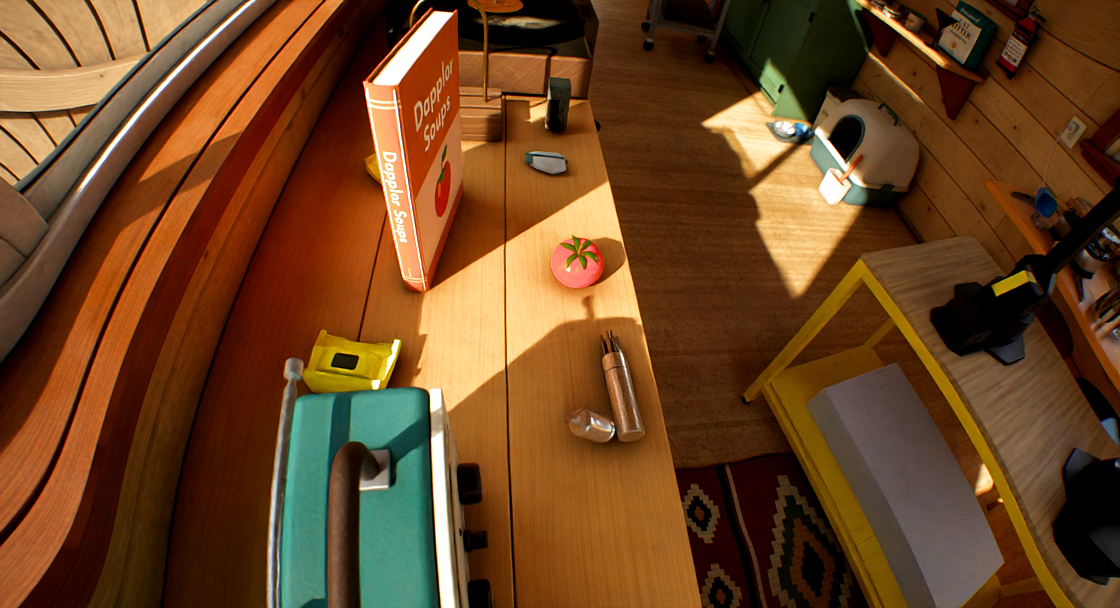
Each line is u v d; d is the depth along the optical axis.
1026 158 1.418
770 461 1.246
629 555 0.350
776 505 1.168
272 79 0.455
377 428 0.232
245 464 0.344
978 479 1.269
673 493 0.388
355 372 0.386
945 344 0.754
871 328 1.638
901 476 0.997
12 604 0.143
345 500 0.167
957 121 1.768
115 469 0.205
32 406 0.194
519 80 0.735
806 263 1.813
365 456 0.193
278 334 0.427
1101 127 1.041
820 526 1.139
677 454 1.236
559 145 0.692
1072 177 1.199
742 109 2.602
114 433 0.210
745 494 1.180
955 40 1.572
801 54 2.303
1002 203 0.997
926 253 0.923
